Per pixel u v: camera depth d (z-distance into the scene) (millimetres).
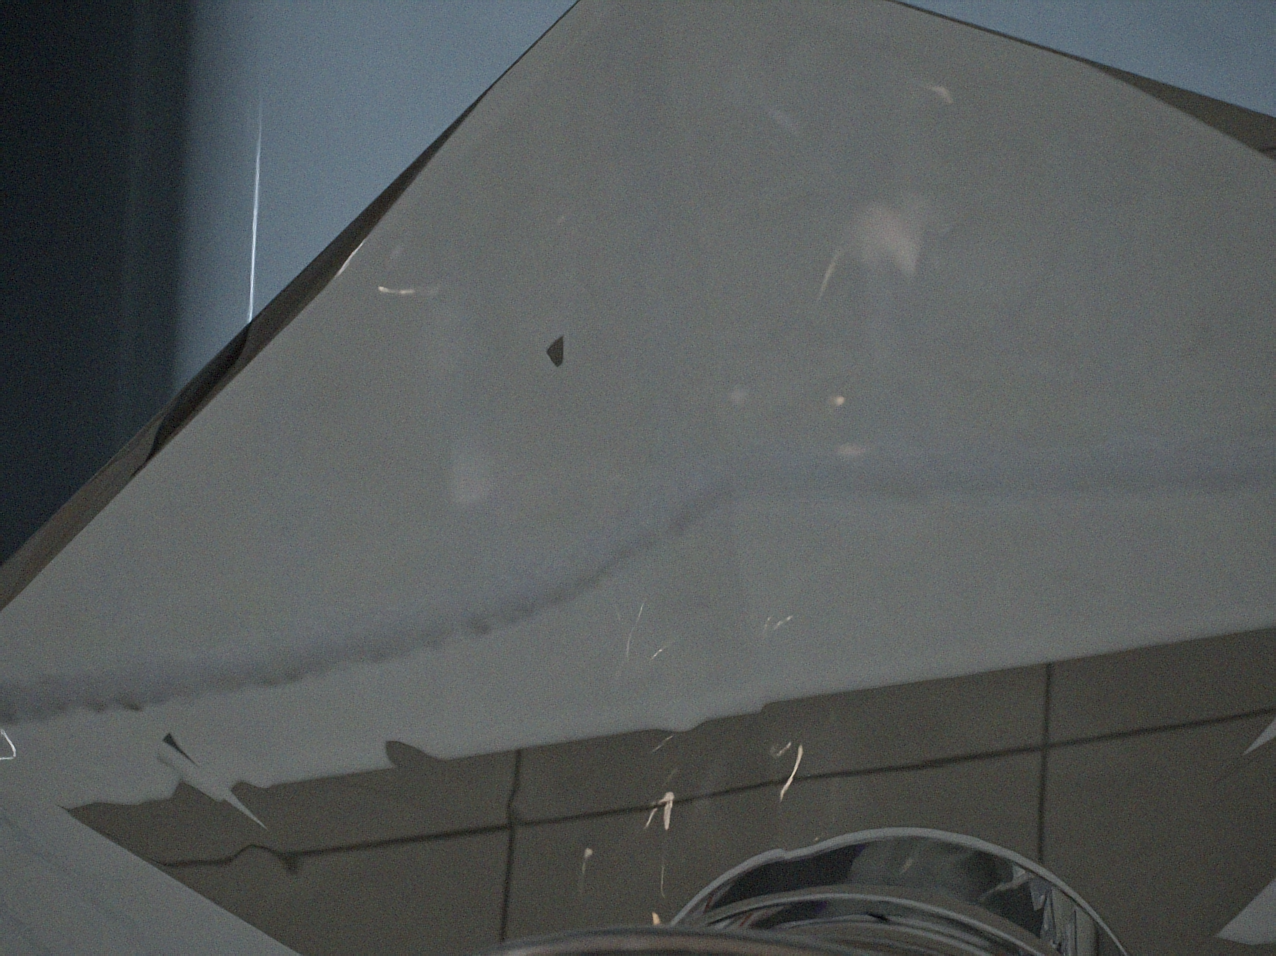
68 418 318
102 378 306
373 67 284
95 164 308
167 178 286
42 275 328
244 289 282
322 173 283
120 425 301
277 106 280
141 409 293
